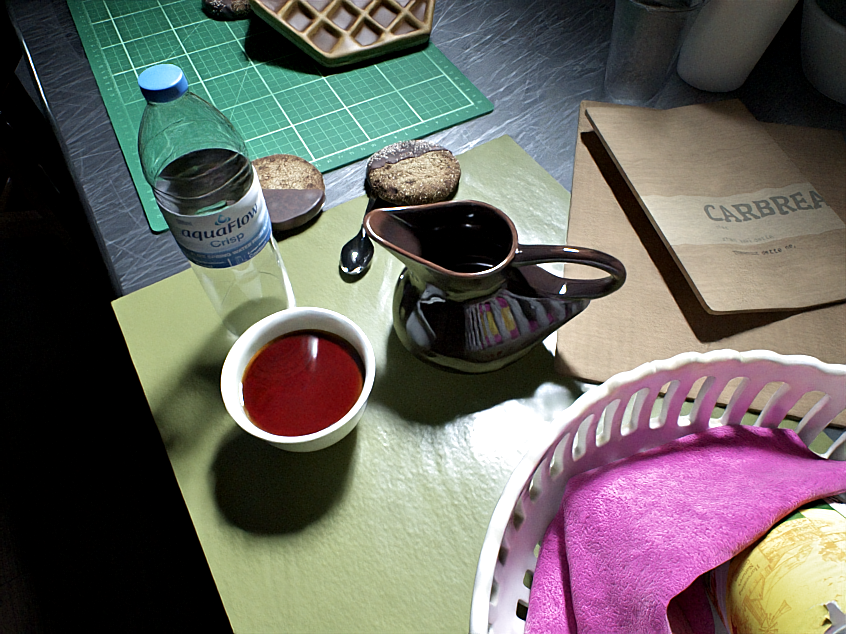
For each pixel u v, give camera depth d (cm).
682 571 20.7
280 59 54.5
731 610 22.0
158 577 115.2
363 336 31.1
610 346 36.5
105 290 155.3
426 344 32.7
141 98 51.3
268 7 52.0
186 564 116.5
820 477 23.0
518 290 31.9
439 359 32.8
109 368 141.9
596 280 32.4
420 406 34.6
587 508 25.0
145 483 125.8
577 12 59.3
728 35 46.9
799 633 17.6
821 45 47.3
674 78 52.8
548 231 42.4
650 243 41.3
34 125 157.0
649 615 20.6
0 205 141.1
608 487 25.3
